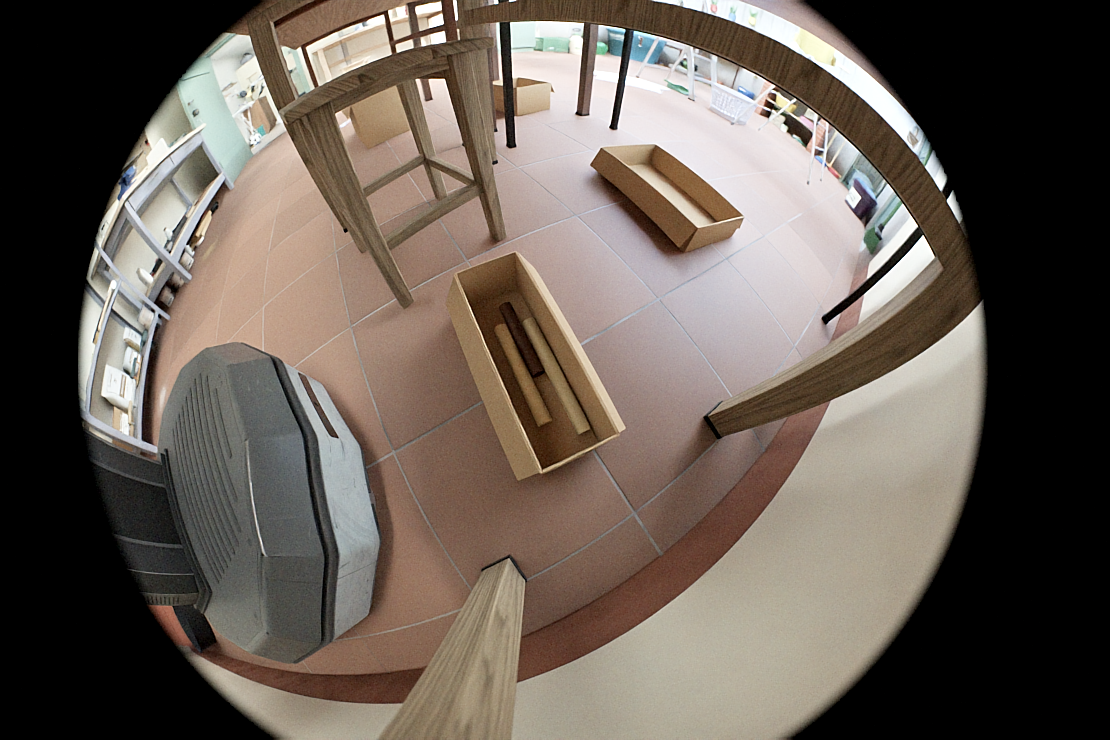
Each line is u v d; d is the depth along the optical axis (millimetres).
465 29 305
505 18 225
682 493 415
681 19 88
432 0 465
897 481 80
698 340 521
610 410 376
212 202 1203
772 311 554
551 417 464
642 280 573
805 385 231
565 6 151
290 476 225
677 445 446
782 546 187
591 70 715
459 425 463
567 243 610
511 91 589
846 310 540
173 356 526
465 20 277
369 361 506
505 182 707
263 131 1978
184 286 700
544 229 627
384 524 396
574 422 440
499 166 745
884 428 146
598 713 108
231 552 137
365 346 518
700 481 421
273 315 560
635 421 464
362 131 794
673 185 722
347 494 307
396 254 609
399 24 1202
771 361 503
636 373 495
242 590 120
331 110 180
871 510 98
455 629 177
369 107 712
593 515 408
